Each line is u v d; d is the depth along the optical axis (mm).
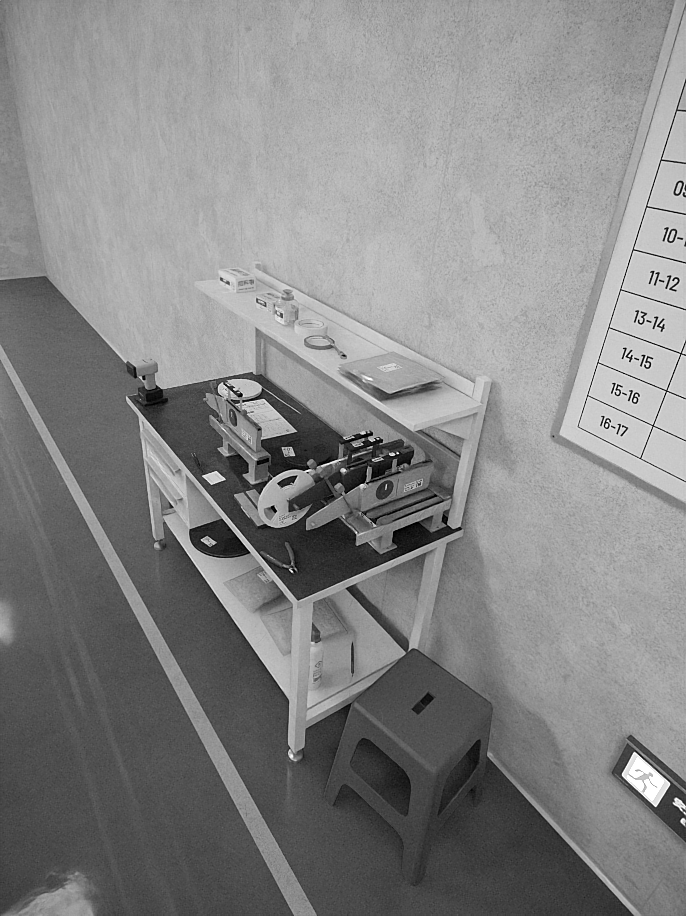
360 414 2123
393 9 1537
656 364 1205
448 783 1895
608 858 1669
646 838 1540
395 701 1613
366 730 1588
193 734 1976
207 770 1877
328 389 2256
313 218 2057
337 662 2043
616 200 1192
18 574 2540
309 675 1899
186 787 1827
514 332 1479
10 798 1764
